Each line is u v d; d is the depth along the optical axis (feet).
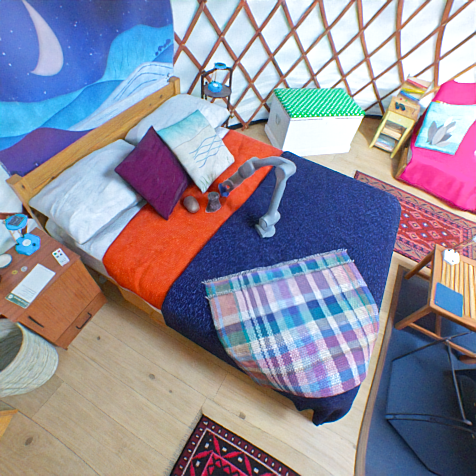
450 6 9.318
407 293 7.102
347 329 4.240
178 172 5.281
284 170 3.941
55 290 4.419
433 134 8.789
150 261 4.671
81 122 5.325
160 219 5.221
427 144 8.995
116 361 5.537
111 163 5.074
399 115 9.488
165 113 6.241
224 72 8.607
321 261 4.949
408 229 8.486
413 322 6.624
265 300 4.389
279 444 4.945
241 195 5.813
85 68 4.827
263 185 6.005
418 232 8.457
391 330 6.457
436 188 9.129
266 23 7.918
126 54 5.404
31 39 4.066
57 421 4.832
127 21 5.100
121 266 4.649
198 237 5.084
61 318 4.856
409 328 6.522
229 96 8.229
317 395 3.855
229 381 5.537
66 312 4.921
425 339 6.383
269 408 5.309
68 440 4.703
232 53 8.118
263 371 4.099
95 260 4.997
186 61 7.463
